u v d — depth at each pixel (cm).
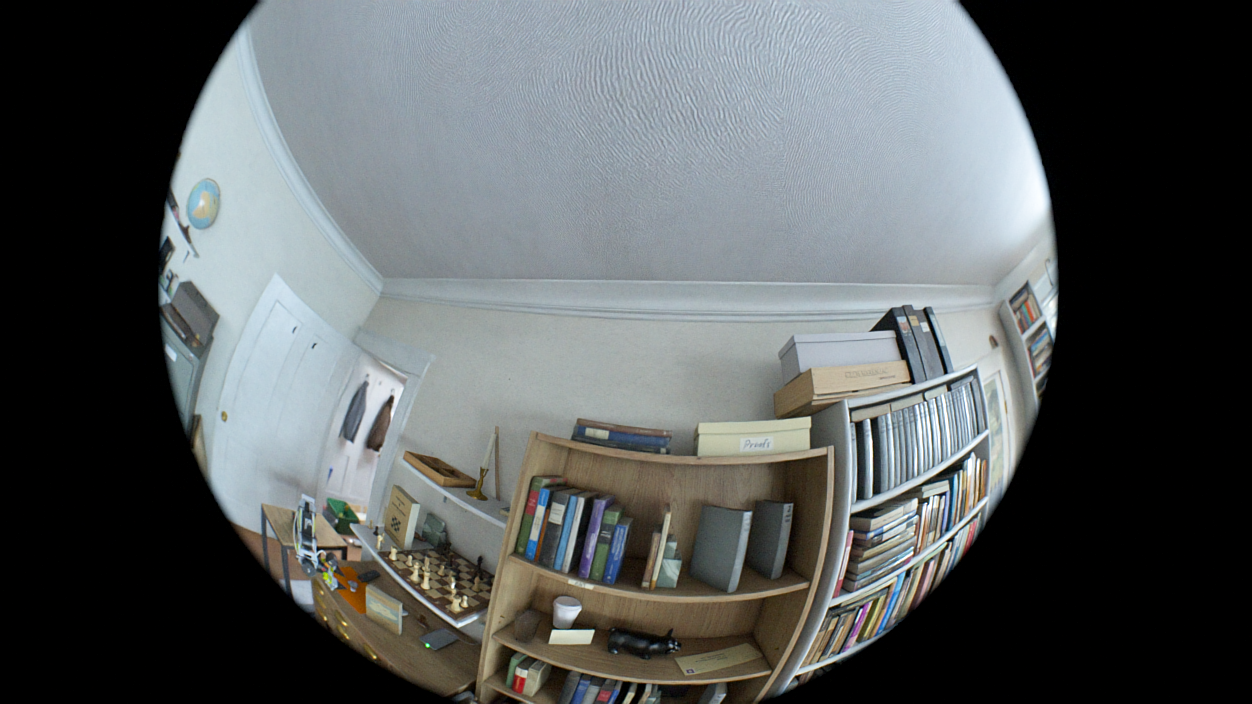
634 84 50.4
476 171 77.8
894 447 28.6
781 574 23.8
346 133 62.0
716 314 101.8
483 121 62.5
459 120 62.2
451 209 94.1
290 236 83.8
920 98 19.5
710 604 28.8
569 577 31.4
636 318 110.0
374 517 52.6
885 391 39.9
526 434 85.4
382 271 158.0
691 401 83.2
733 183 66.1
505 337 118.5
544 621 27.0
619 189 76.3
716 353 93.0
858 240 65.5
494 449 82.2
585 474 70.0
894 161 39.0
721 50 38.6
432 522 53.9
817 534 25.3
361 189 89.5
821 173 54.0
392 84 48.8
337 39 25.3
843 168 49.8
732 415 75.9
